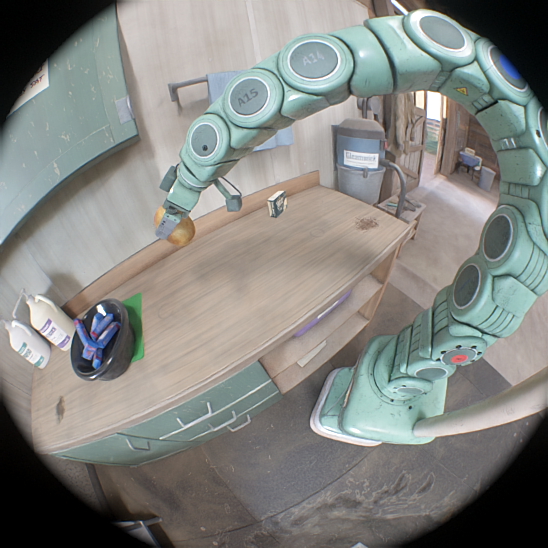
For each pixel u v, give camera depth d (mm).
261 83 150
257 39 460
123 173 529
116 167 499
